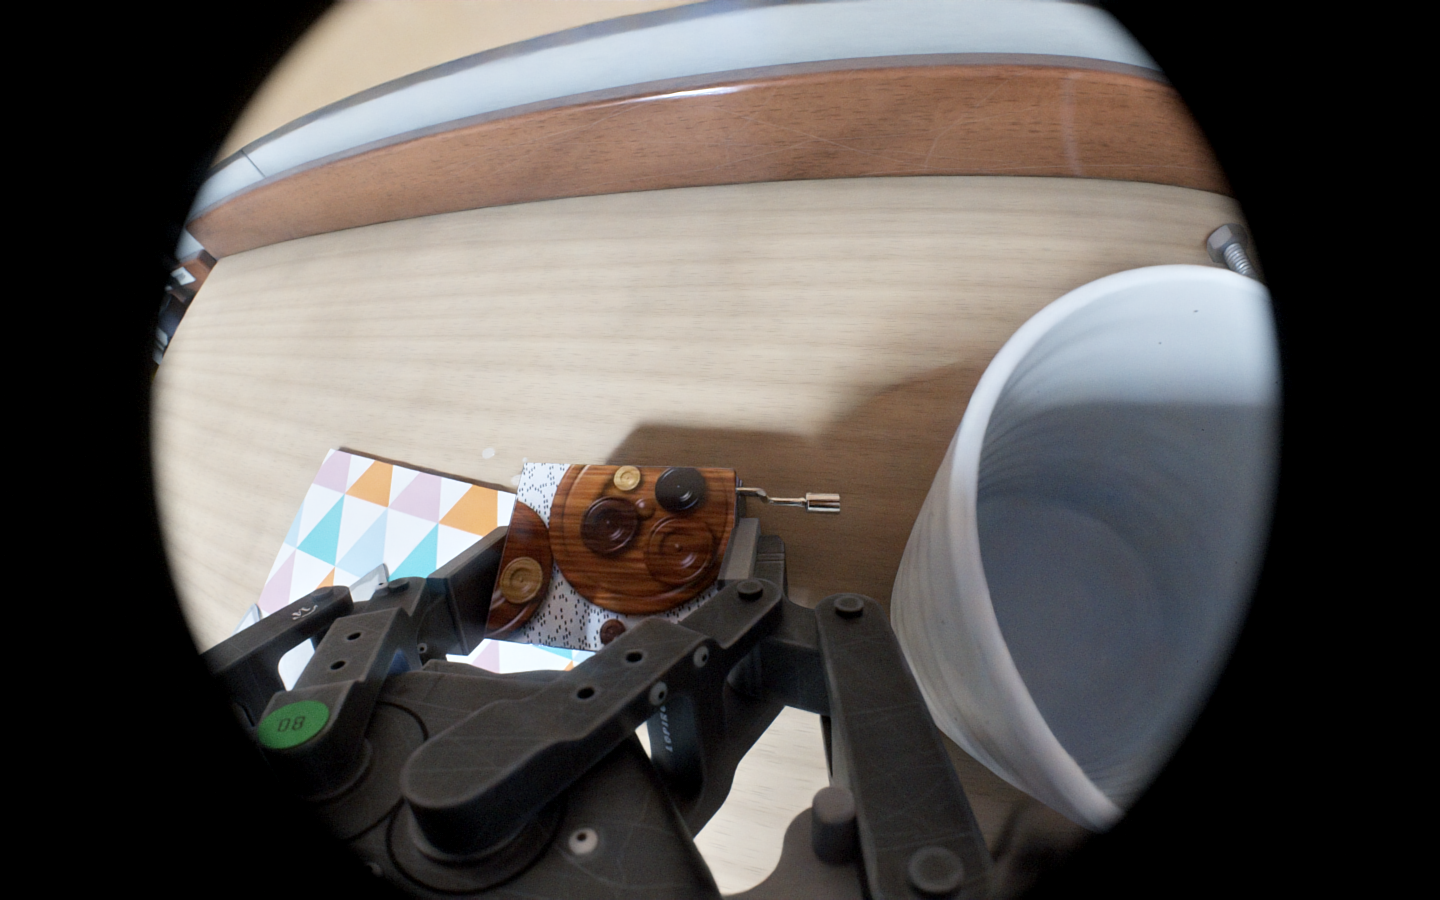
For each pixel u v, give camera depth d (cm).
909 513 15.0
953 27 16.8
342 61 20.0
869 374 17.4
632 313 21.3
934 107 18.2
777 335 19.1
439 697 7.1
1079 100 16.4
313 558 18.8
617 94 20.7
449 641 11.3
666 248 22.8
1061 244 18.2
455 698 7.1
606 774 5.6
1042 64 15.9
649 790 5.5
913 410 16.5
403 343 24.1
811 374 18.0
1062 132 17.7
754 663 9.0
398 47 19.4
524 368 21.3
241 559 20.2
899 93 18.1
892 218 20.6
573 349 21.1
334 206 29.2
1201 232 17.0
